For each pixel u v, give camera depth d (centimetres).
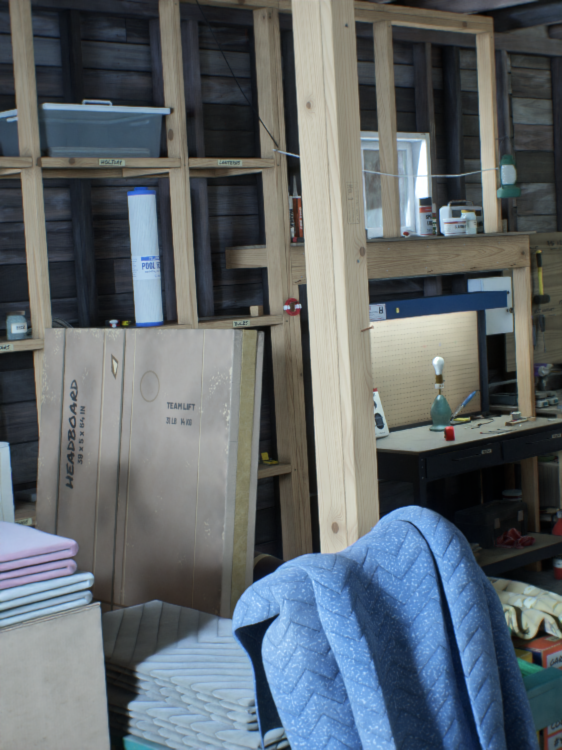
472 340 752.6
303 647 241.9
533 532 745.3
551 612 429.9
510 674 265.5
